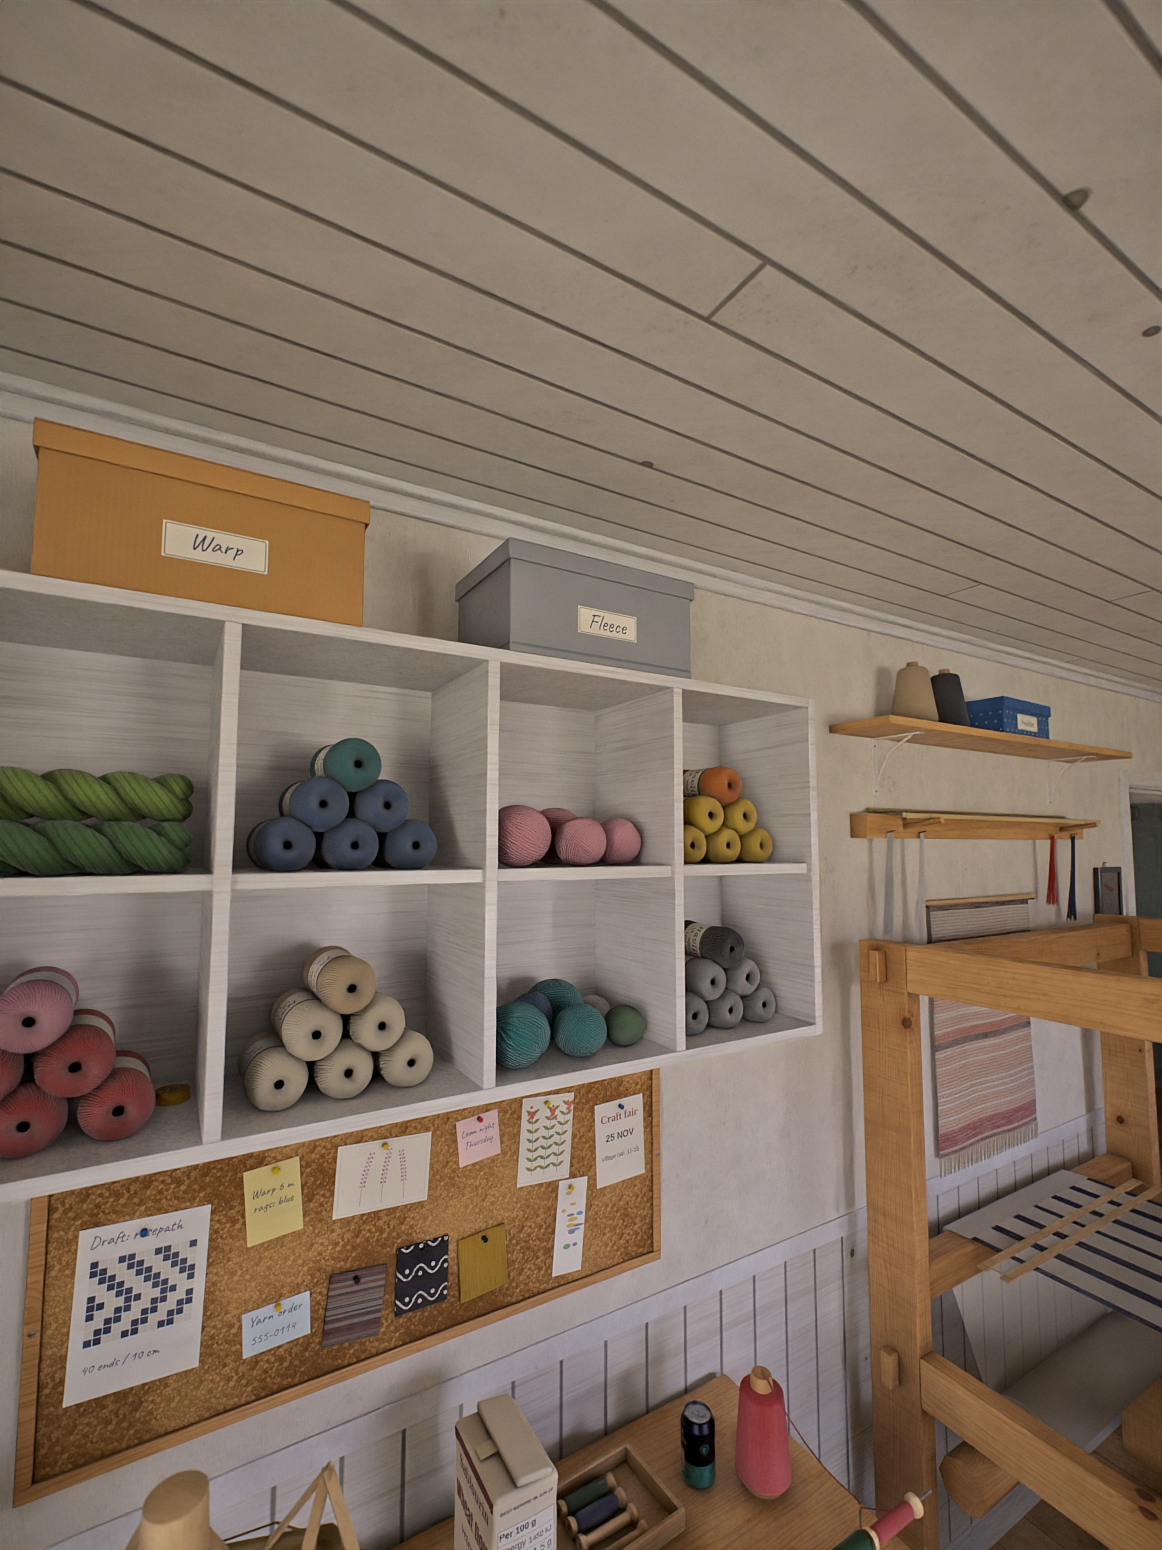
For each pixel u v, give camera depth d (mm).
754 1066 1512
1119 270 725
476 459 1085
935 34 514
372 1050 906
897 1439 1490
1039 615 1822
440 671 1028
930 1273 1572
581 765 1315
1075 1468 1206
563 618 1046
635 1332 1312
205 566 800
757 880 1386
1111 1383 1643
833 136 588
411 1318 1090
